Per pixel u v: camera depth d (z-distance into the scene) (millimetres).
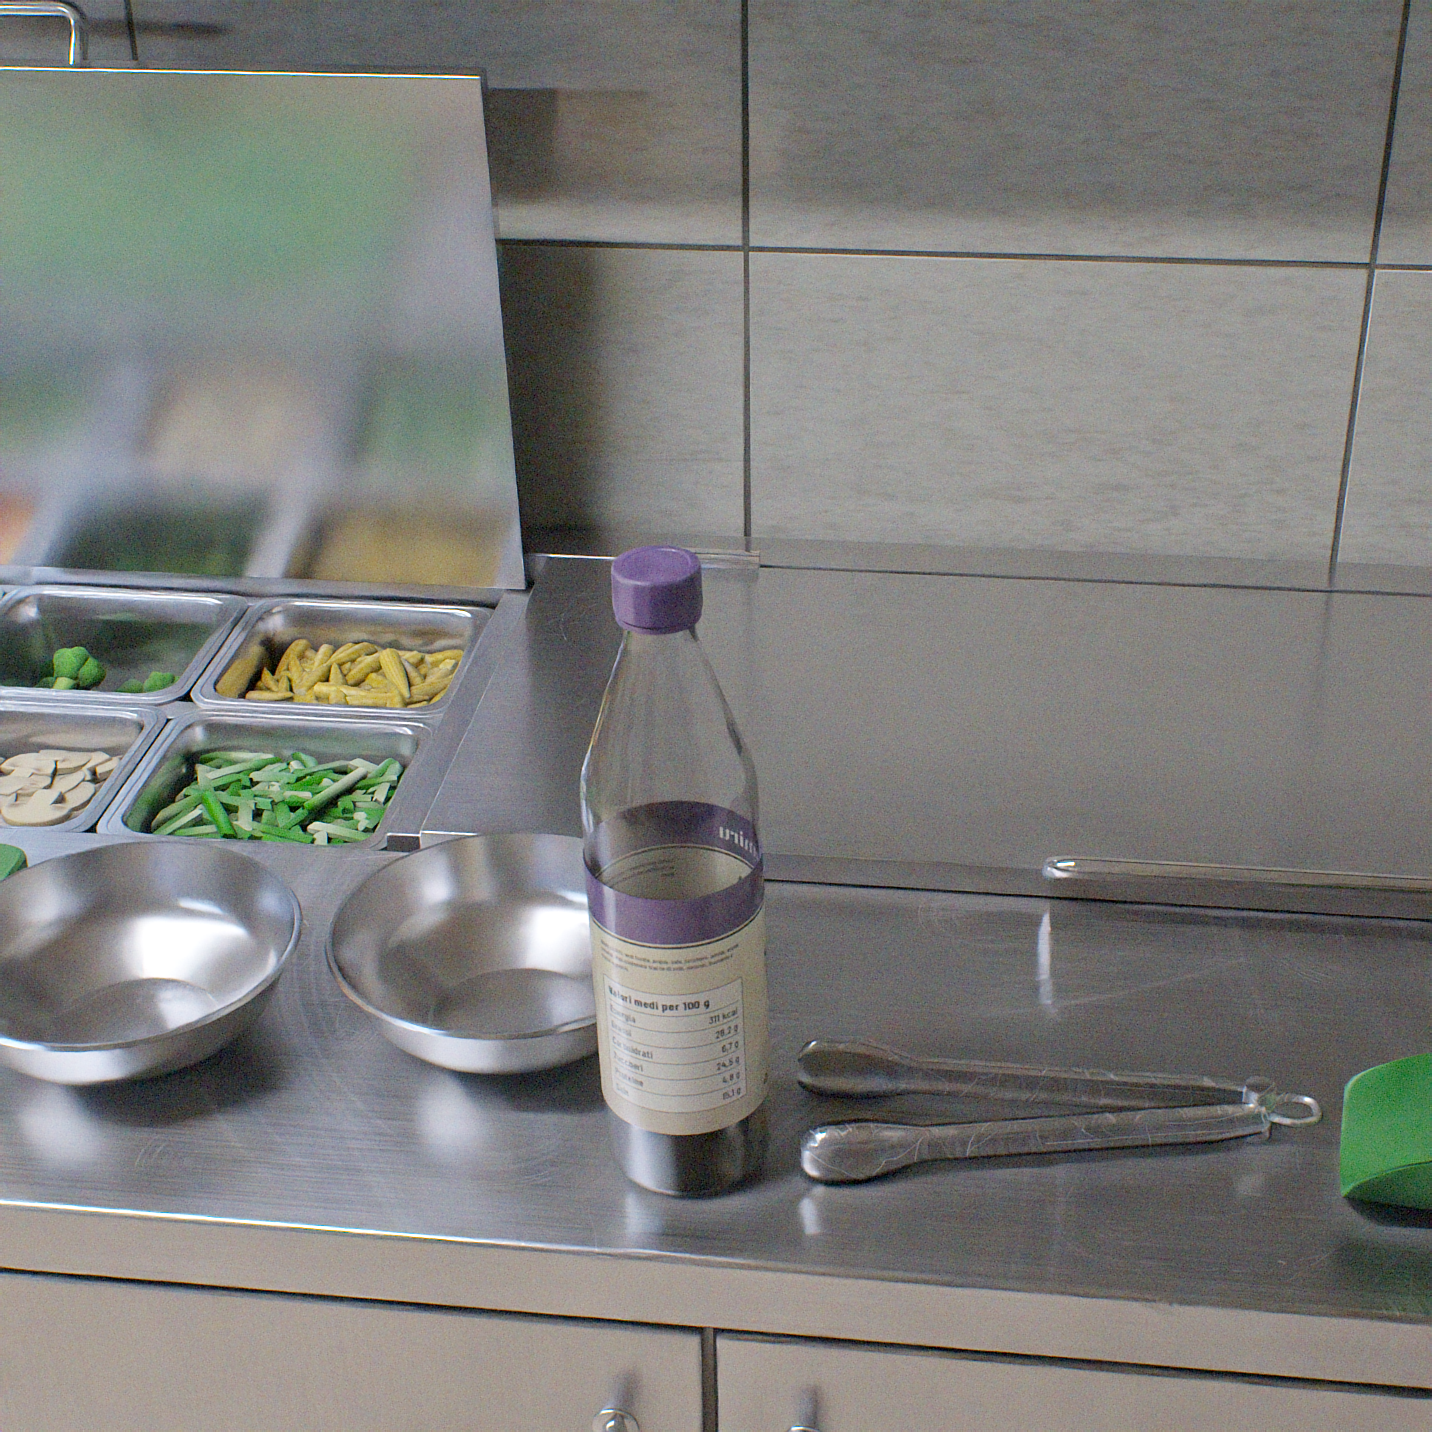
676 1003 941
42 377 1491
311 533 1535
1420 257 1428
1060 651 1412
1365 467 1500
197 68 1359
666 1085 964
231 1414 1054
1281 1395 965
